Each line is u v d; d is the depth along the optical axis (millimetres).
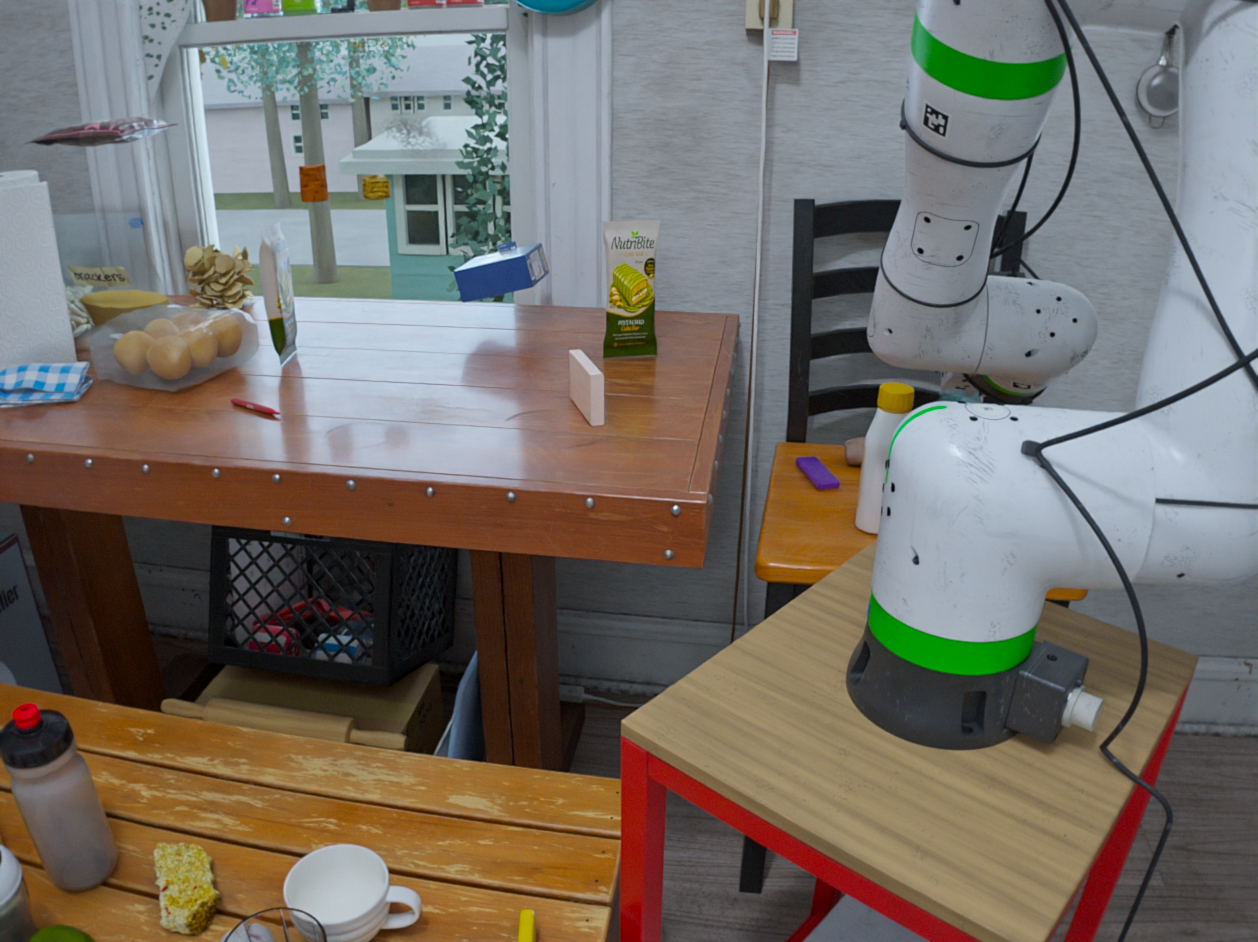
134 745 1035
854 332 1512
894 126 1441
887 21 1380
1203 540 632
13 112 1654
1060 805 652
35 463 1026
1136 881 1422
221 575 1534
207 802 958
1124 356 1522
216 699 1470
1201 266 623
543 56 1464
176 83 1635
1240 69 580
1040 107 687
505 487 938
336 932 755
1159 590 1678
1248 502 621
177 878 826
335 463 987
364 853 831
